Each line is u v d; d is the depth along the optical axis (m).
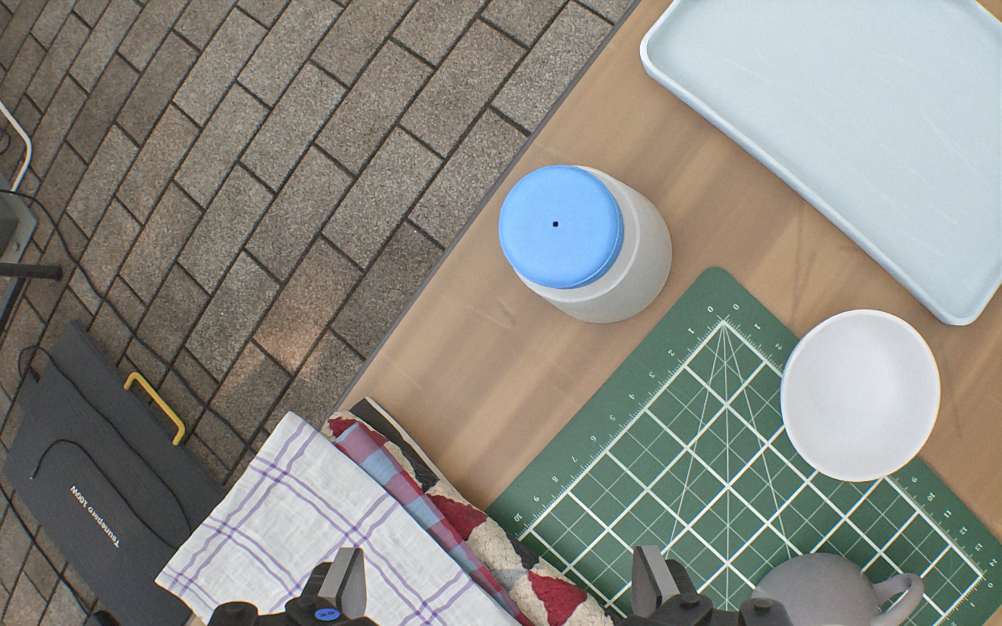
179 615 1.183
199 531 0.344
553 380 0.348
